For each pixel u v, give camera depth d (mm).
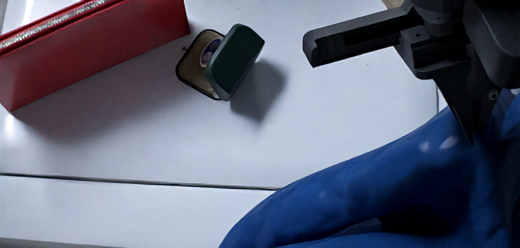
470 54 446
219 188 732
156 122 748
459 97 432
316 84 758
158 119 749
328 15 782
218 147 740
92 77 765
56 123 750
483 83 434
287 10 784
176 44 774
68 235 716
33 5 792
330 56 413
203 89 754
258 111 750
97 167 736
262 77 762
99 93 759
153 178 735
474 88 448
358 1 787
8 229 718
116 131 746
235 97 755
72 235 716
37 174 741
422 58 400
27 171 739
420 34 402
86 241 715
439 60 403
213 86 719
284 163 734
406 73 761
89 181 736
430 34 392
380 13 414
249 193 726
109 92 759
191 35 777
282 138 741
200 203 724
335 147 738
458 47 401
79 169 736
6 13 795
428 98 753
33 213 723
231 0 789
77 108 754
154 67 767
